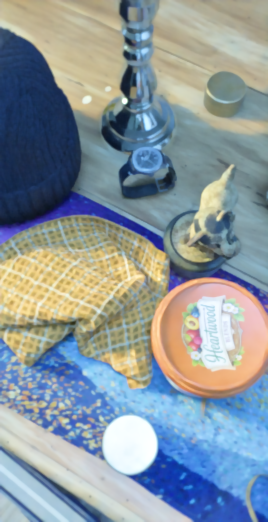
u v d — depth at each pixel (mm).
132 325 528
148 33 501
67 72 704
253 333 440
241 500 487
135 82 556
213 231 430
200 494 489
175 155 649
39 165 533
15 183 536
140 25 481
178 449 505
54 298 502
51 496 510
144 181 633
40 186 544
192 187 630
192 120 672
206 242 438
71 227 596
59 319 497
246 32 735
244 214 615
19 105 481
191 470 498
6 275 532
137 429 482
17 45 487
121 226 579
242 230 606
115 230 584
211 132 664
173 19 745
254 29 737
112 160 645
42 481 514
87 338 523
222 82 657
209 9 753
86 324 496
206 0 760
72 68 706
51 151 537
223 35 732
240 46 724
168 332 440
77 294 502
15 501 502
